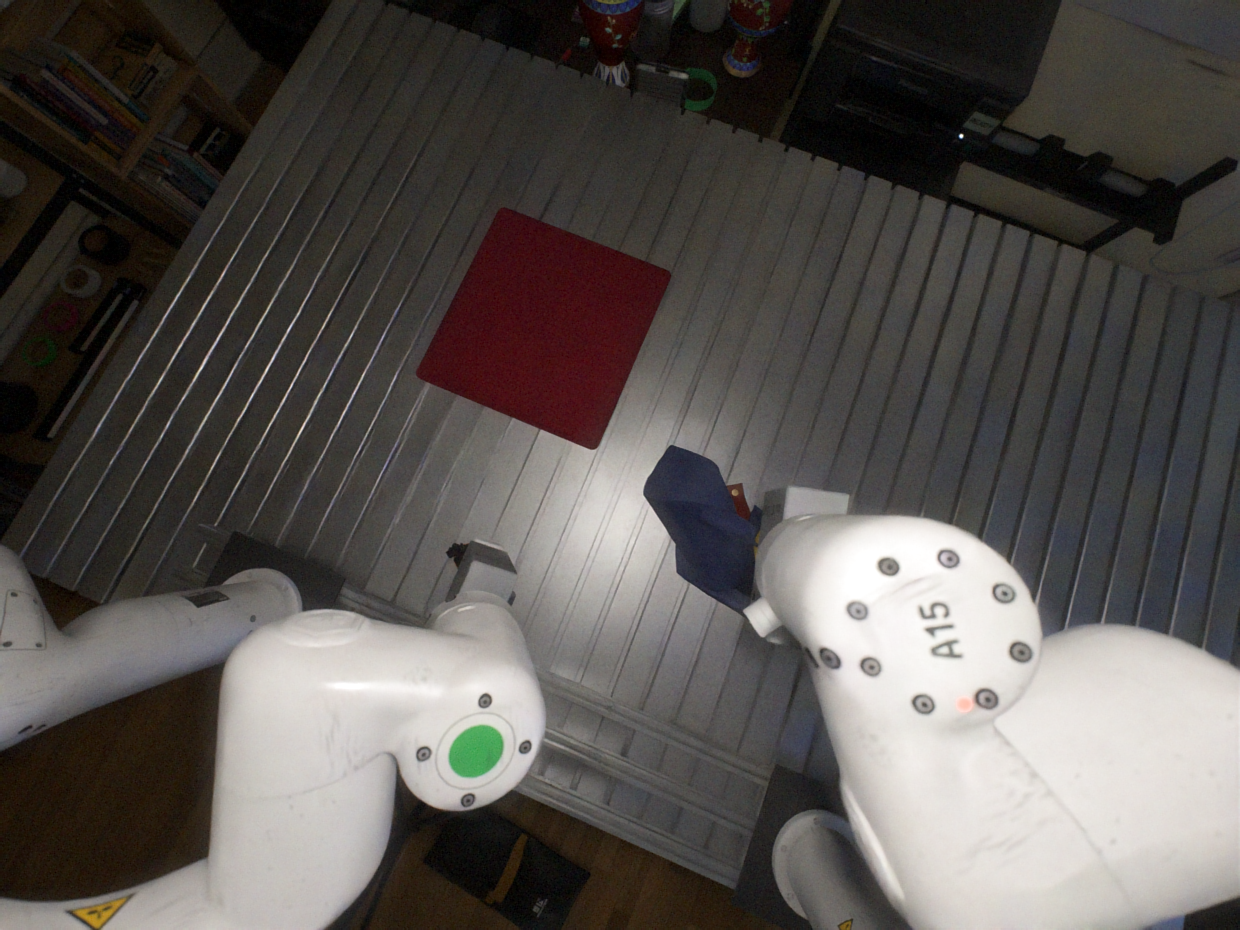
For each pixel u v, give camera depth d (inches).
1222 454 25.63
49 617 13.92
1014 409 26.25
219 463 25.39
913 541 5.62
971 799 5.22
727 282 27.06
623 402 25.89
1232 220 46.34
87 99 46.71
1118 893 4.72
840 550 6.01
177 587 24.05
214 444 25.27
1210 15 34.41
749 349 26.40
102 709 54.61
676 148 28.47
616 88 29.12
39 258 56.13
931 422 25.79
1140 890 4.70
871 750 5.70
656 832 22.09
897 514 24.95
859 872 18.46
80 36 51.08
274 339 26.27
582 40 35.52
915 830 5.31
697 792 22.40
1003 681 5.22
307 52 29.37
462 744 7.87
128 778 53.45
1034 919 4.83
